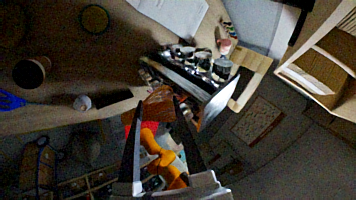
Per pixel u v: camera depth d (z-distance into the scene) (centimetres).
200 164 7.3
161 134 287.6
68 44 13.5
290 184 57.8
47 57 10.8
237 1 30.3
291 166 75.3
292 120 102.0
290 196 46.5
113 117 130.5
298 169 61.7
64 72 16.1
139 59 29.9
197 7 29.2
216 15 39.7
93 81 24.3
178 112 11.3
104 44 20.6
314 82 16.5
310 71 15.5
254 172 144.8
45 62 9.5
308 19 8.8
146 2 18.8
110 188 154.3
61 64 14.5
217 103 20.1
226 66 16.8
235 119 172.0
